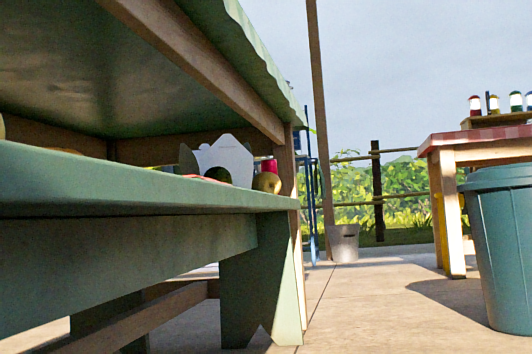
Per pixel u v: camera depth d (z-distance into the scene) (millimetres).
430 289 2889
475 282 3014
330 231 4852
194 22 1011
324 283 3474
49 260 624
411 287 3013
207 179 875
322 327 2140
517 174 1729
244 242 1688
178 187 660
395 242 7017
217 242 1368
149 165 2237
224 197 886
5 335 537
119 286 798
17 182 346
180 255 1079
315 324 2208
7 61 1151
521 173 1724
